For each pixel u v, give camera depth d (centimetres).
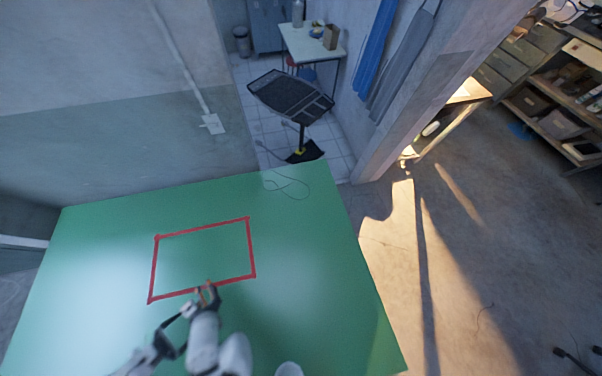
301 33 205.0
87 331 75.0
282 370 68.2
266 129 238.8
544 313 143.4
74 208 100.7
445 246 167.8
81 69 57.4
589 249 165.7
